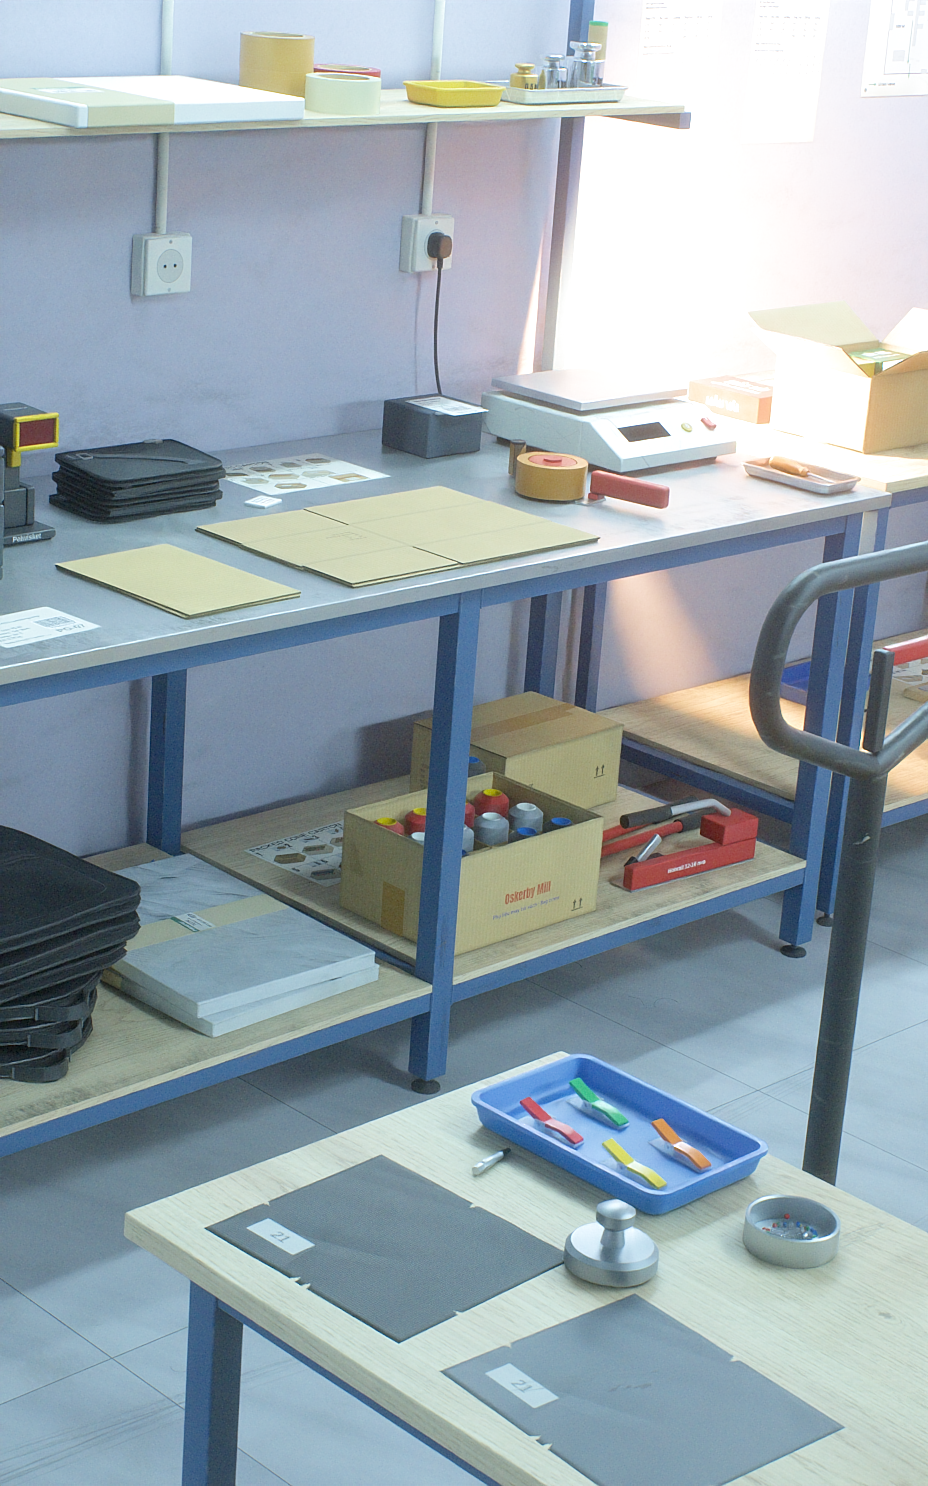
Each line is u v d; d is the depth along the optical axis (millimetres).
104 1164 3691
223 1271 1901
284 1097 3916
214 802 4489
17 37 3808
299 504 3964
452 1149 2097
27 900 3520
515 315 4662
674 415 4390
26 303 3946
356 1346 1821
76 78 3836
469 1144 2106
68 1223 3534
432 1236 1966
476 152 4489
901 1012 4345
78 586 3486
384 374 4485
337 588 3558
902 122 5259
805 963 4506
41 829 4246
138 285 4055
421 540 3789
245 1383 3207
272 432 4349
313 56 3981
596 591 4915
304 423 4391
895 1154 3876
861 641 4493
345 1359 1809
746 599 5339
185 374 4190
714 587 5258
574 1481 1690
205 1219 1969
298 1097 3919
